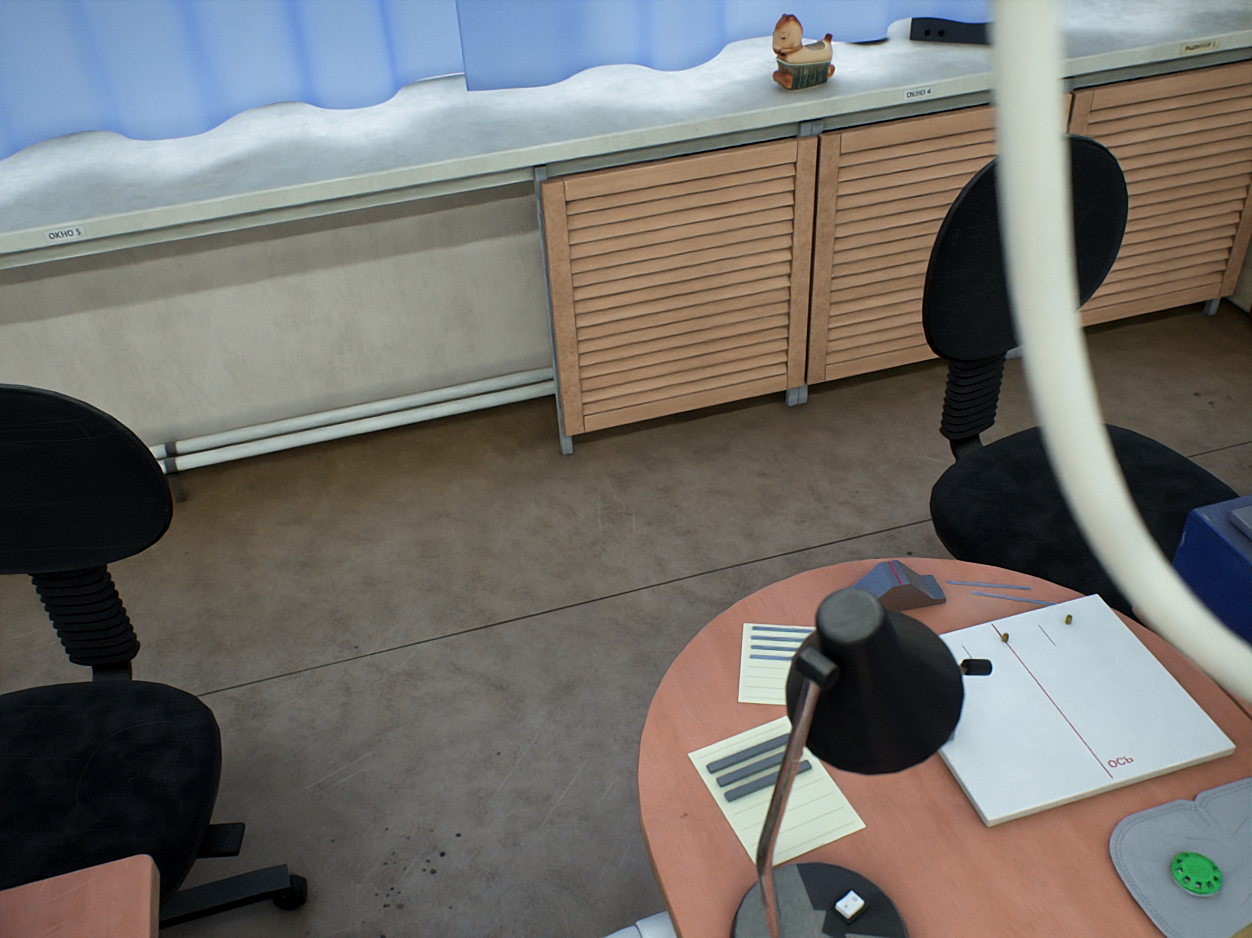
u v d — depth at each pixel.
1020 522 1.795
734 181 2.451
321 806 2.017
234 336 2.676
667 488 2.661
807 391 2.881
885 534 2.497
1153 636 1.233
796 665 0.745
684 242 2.507
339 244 2.619
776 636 1.260
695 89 2.478
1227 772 1.093
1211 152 2.760
